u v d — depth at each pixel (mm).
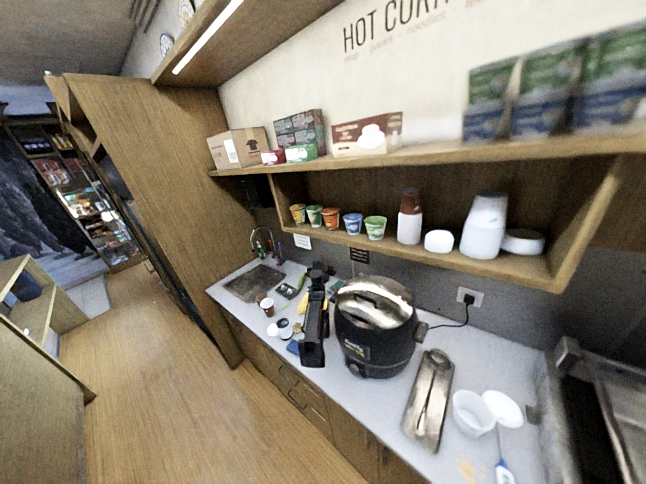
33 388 1305
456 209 761
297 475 1215
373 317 679
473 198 713
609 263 576
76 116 1380
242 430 1457
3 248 3284
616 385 519
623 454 405
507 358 783
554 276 500
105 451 1482
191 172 1321
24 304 2229
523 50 512
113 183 1656
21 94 2446
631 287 570
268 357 1319
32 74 2064
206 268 1514
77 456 1285
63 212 3689
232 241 1637
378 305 707
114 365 2144
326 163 736
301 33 842
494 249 601
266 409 1549
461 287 871
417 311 1045
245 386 1727
